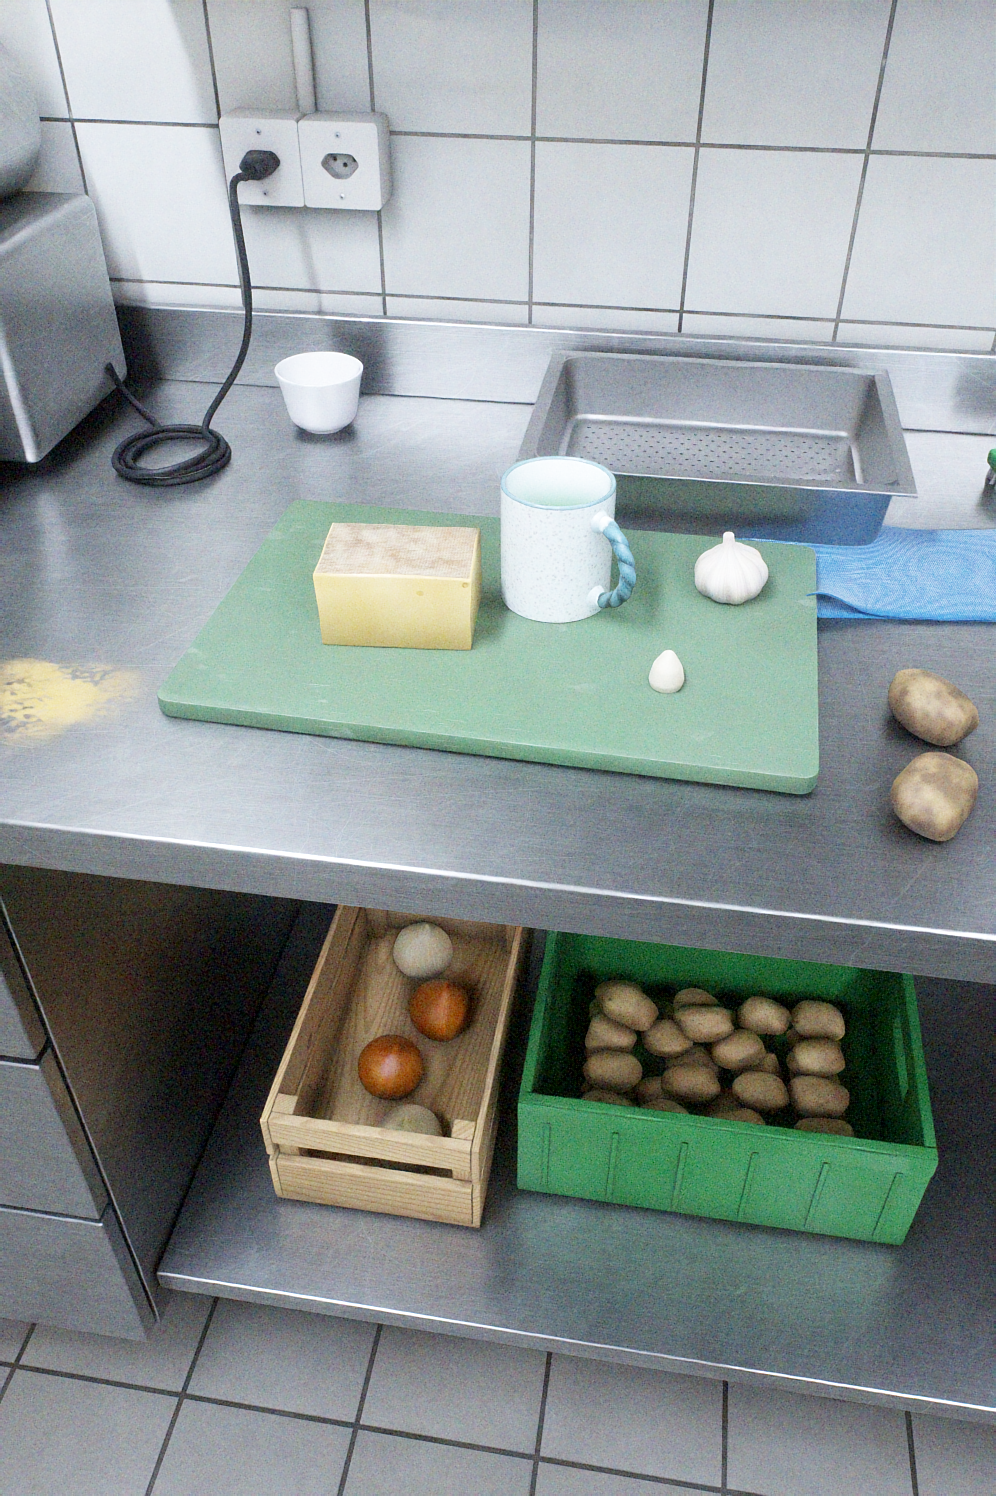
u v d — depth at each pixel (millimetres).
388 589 832
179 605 937
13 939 867
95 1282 1148
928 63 1007
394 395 1258
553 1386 1338
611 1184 1228
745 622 888
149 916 1103
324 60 1080
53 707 832
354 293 1211
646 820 744
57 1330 1386
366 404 1239
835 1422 1310
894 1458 1282
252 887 743
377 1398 1328
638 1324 1165
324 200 1114
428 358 1226
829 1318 1169
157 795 762
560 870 710
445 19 1044
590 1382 1342
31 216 1071
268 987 1497
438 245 1166
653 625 885
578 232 1138
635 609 902
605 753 769
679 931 707
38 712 829
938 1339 1154
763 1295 1187
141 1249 1167
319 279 1206
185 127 1136
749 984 1434
